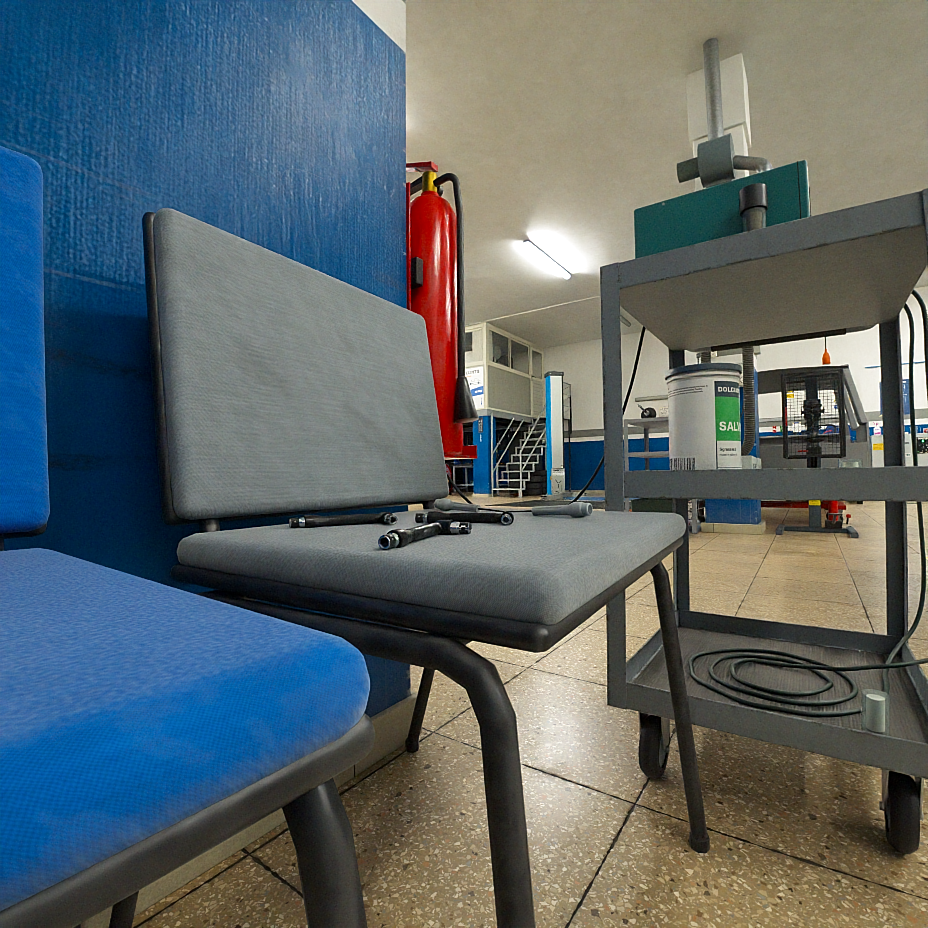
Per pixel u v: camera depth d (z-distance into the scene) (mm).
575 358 13462
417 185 1099
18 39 489
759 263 709
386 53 952
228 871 622
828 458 4326
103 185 557
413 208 1035
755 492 694
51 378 516
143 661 140
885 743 604
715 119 3901
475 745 930
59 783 95
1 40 478
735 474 709
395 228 966
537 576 272
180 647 152
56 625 174
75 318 535
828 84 4370
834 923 528
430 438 821
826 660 961
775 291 820
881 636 988
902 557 974
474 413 1009
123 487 572
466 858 647
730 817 712
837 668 866
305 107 793
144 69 592
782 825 690
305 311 635
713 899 570
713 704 721
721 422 758
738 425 772
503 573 282
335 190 843
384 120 945
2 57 479
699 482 737
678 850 651
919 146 5194
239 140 698
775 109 4711
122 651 148
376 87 928
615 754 890
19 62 491
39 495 379
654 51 4057
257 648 151
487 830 700
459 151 5381
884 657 964
